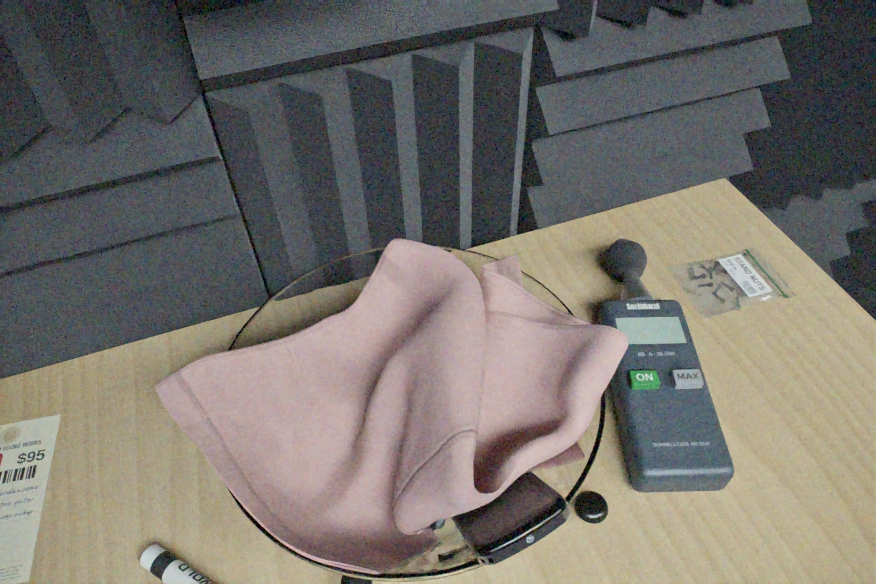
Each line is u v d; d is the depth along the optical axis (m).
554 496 0.344
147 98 0.453
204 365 0.425
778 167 0.796
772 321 0.581
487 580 0.437
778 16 0.604
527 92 0.592
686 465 0.453
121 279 0.555
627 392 0.496
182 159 0.485
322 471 0.435
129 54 0.428
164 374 0.559
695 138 0.679
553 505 0.335
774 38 0.656
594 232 0.666
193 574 0.429
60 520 0.472
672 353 0.519
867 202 0.943
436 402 0.398
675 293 0.607
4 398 0.546
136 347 0.580
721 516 0.462
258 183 0.534
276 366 0.467
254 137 0.493
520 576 0.438
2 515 0.473
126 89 0.461
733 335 0.572
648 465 0.454
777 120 0.715
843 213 0.933
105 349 0.590
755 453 0.494
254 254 0.636
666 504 0.469
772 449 0.496
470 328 0.435
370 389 0.481
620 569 0.439
